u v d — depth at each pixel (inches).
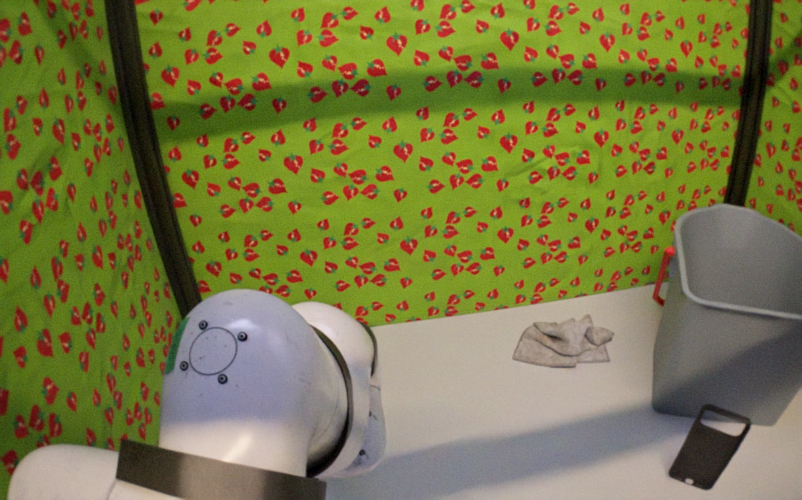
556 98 32.55
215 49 27.66
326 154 32.39
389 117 31.75
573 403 31.71
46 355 16.93
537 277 40.00
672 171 36.80
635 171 36.32
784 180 32.15
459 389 33.72
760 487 23.00
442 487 26.90
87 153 22.49
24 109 16.24
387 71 30.19
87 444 18.66
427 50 29.83
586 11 29.56
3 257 14.67
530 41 30.29
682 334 25.86
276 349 7.78
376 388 16.83
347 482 27.42
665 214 38.83
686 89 33.26
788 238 29.59
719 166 37.22
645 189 37.29
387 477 27.70
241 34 27.50
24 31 15.46
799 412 27.18
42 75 17.51
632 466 26.61
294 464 7.23
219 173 31.82
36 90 17.11
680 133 35.13
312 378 8.12
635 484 25.44
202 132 30.21
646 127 34.52
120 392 23.38
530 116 33.00
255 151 31.50
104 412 21.10
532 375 34.35
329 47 28.86
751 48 31.30
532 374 34.44
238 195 32.84
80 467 6.76
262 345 7.70
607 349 35.92
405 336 38.83
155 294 30.80
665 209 38.57
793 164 30.77
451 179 34.60
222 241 34.37
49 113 18.43
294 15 27.48
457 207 35.77
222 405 6.96
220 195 32.62
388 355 37.05
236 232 34.19
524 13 29.27
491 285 39.70
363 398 12.72
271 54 28.49
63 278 19.34
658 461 26.57
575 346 34.23
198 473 6.37
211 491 6.26
